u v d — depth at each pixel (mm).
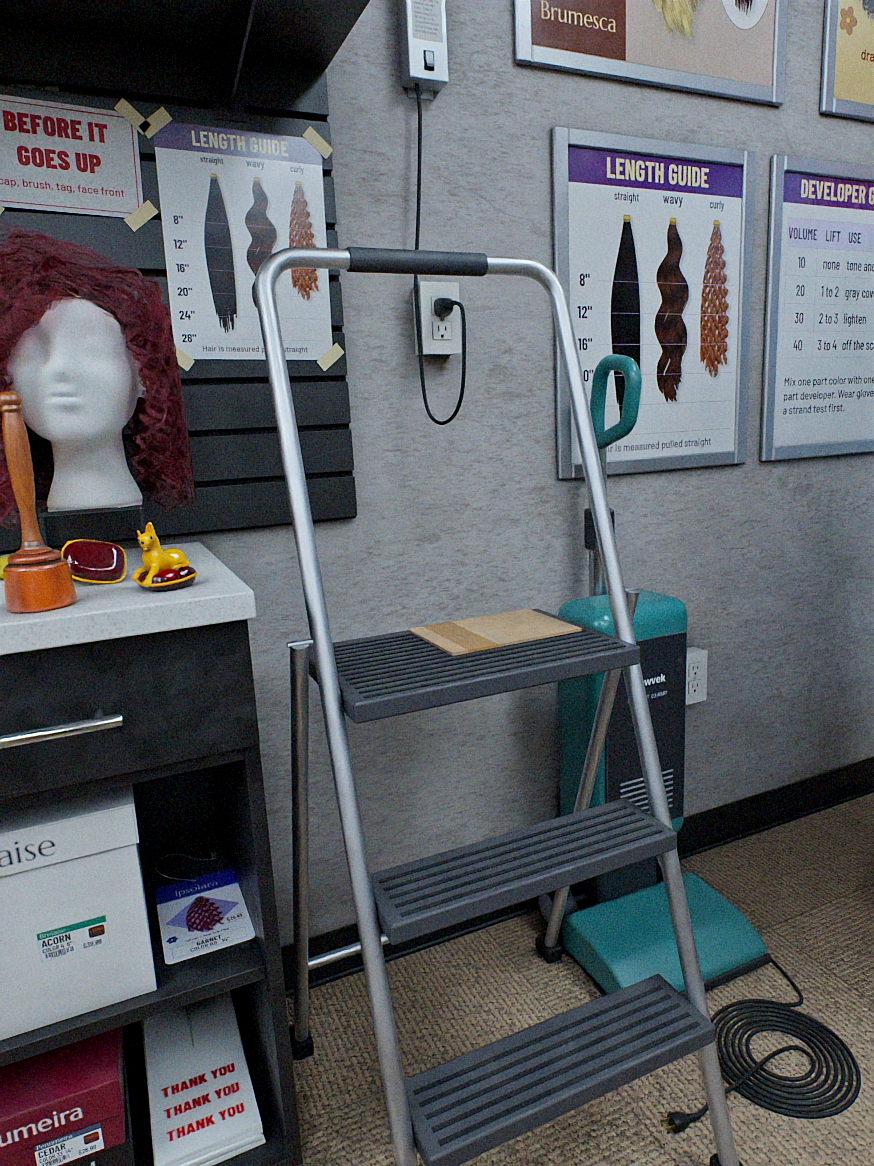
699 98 1435
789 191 1554
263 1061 1081
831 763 1924
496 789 1508
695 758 1721
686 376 1524
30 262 809
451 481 1355
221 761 840
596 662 990
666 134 1419
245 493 1190
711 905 1447
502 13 1252
